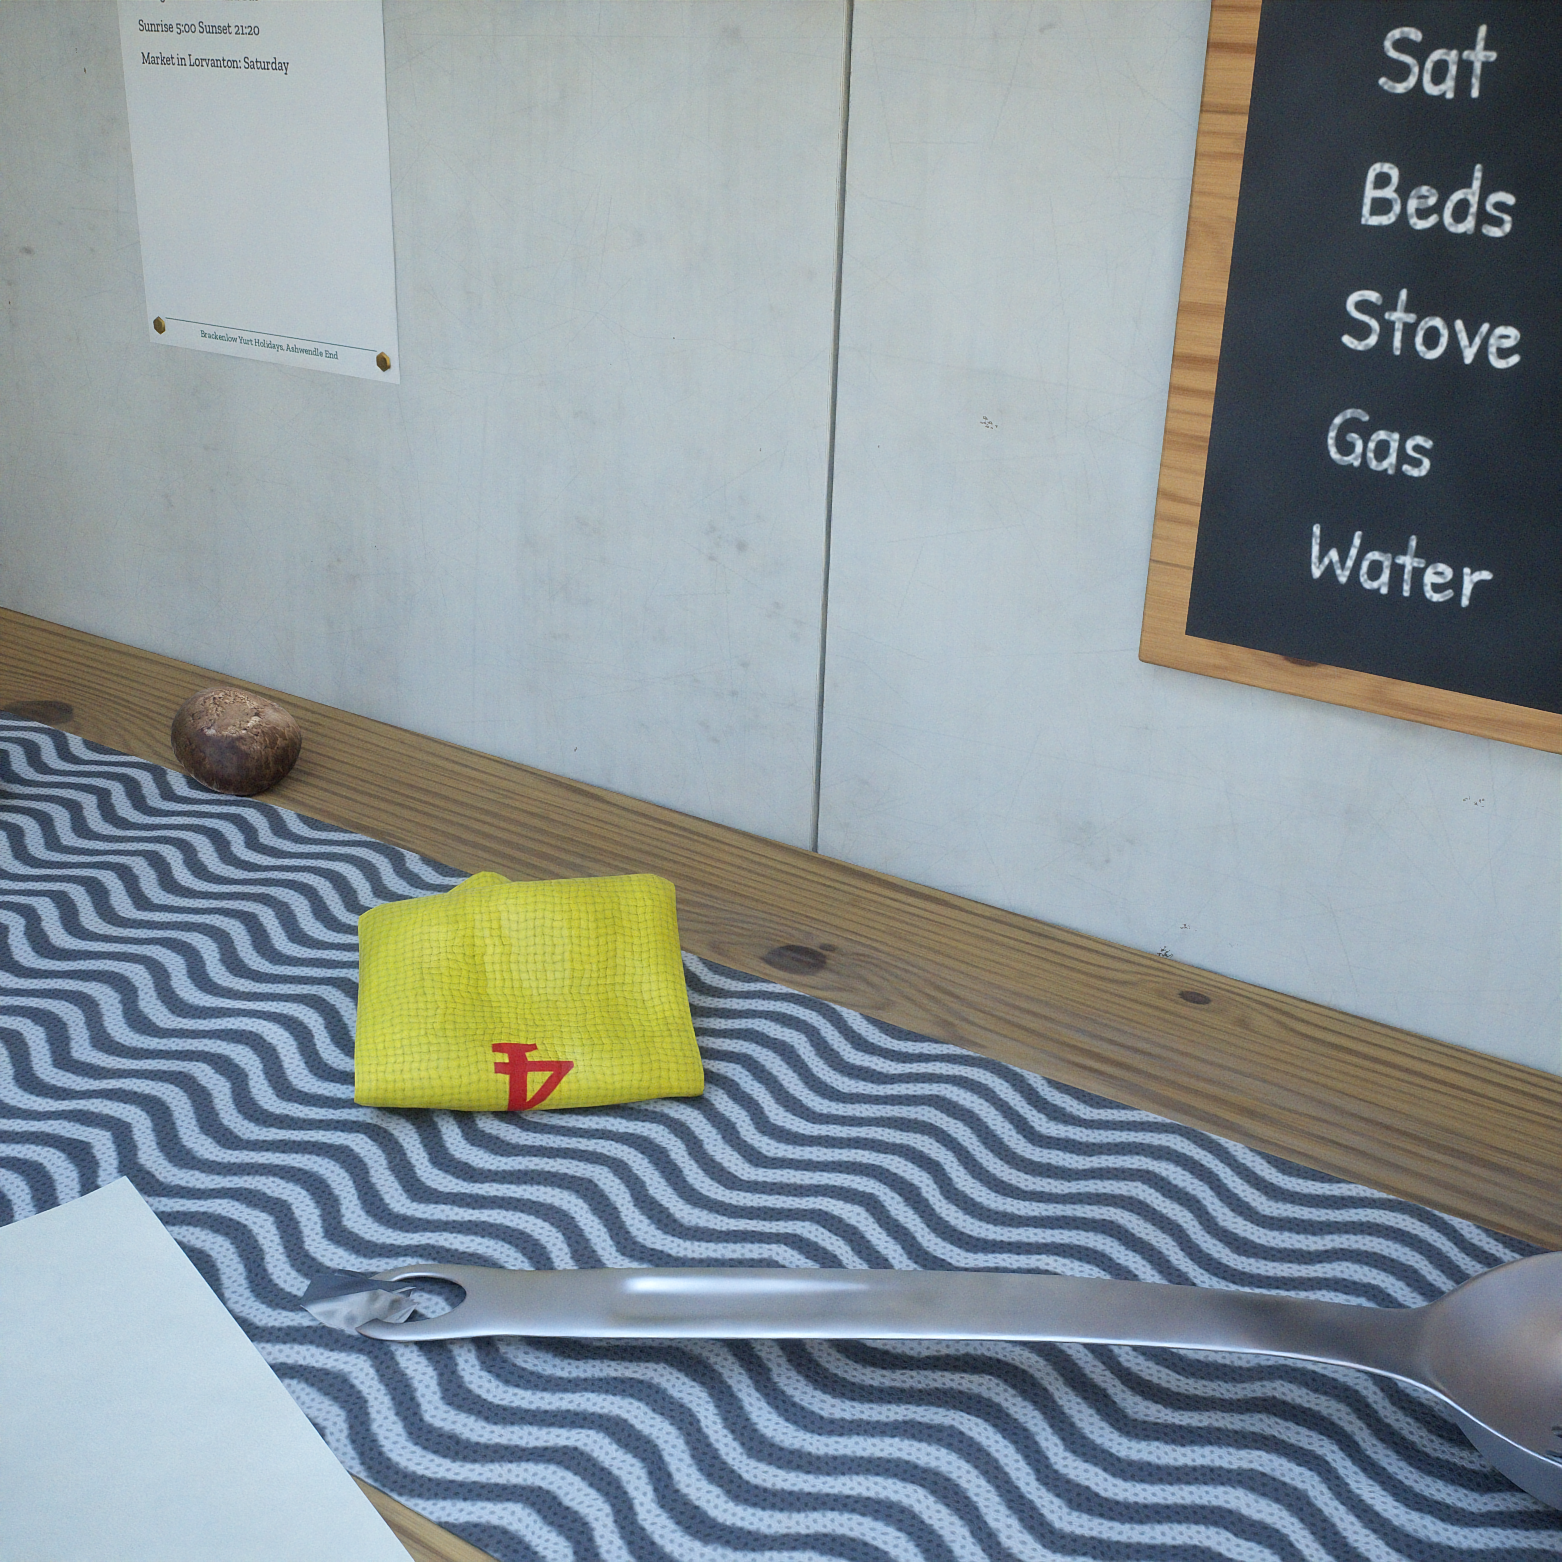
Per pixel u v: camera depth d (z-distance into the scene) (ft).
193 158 2.381
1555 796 1.683
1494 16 1.471
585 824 2.225
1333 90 1.559
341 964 1.874
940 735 2.038
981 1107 1.666
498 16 2.045
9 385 2.759
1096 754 1.937
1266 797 1.845
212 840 2.136
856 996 1.859
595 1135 1.609
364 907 1.992
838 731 2.113
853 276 1.908
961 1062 1.735
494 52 2.064
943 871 2.097
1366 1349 1.234
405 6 2.112
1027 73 1.733
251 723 2.248
